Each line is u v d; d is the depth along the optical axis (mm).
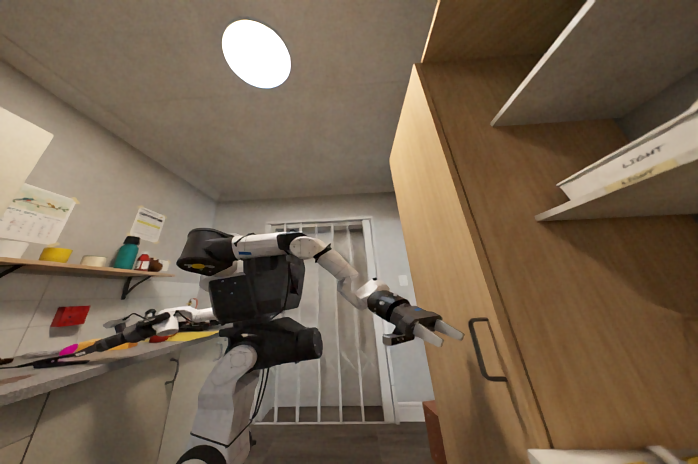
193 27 885
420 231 711
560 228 409
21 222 942
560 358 328
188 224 1920
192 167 1833
